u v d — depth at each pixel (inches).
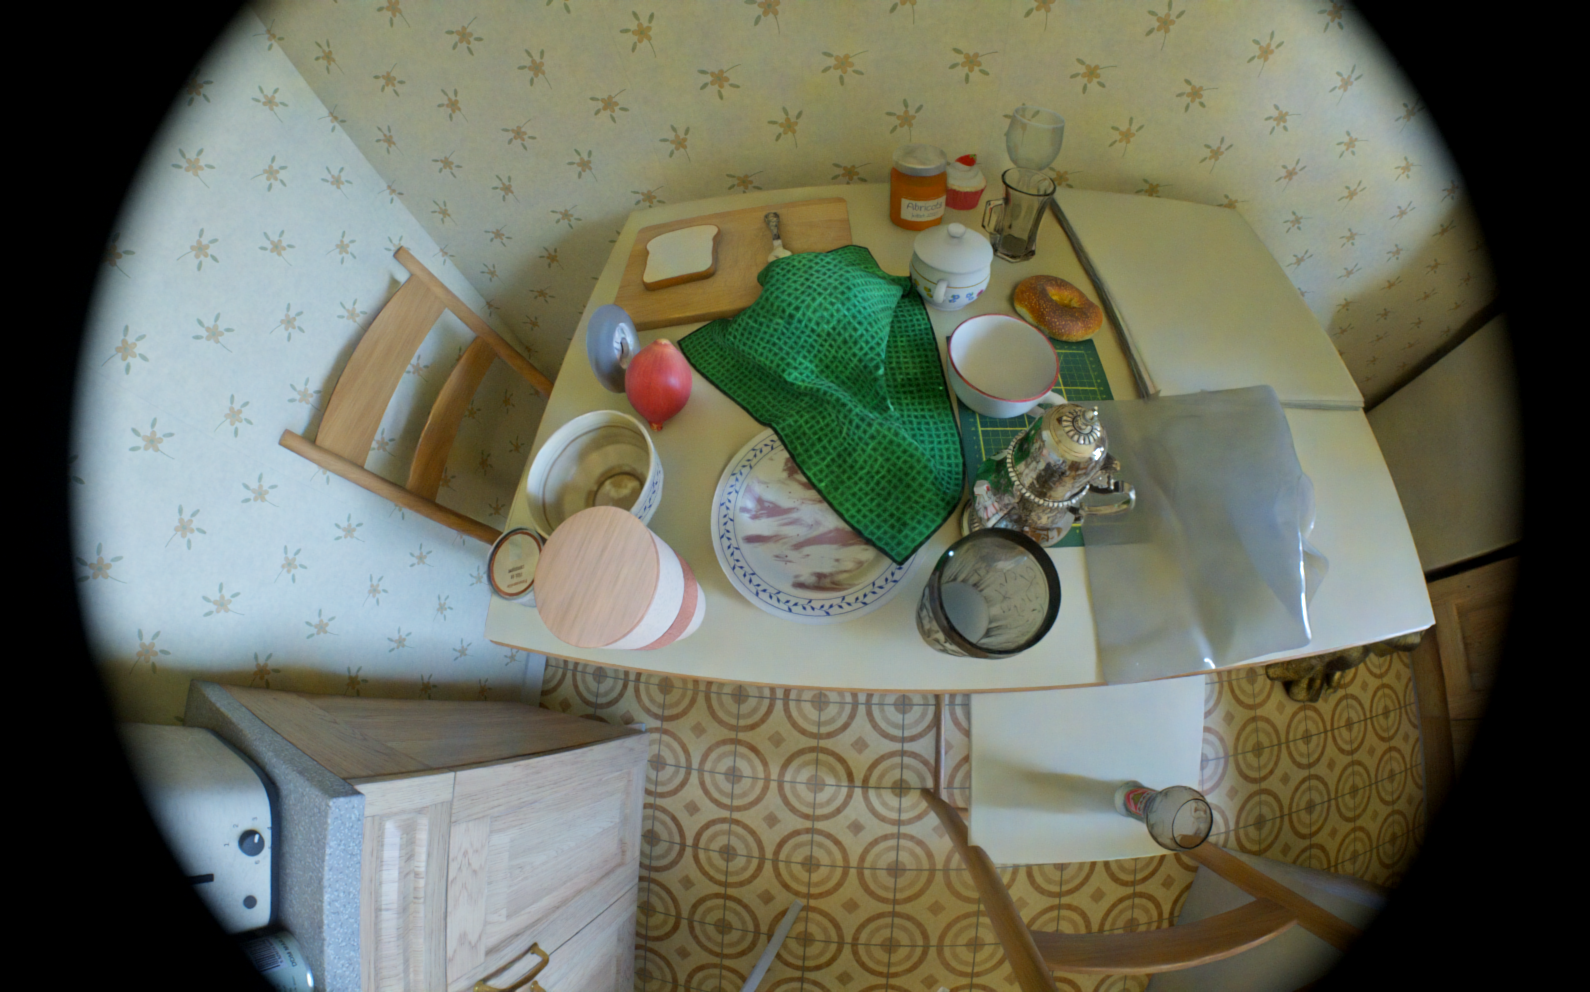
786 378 16.36
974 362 16.68
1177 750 18.56
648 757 38.51
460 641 32.70
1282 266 23.43
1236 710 31.43
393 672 25.47
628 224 25.57
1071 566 13.64
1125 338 16.61
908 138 22.18
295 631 18.37
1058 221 20.91
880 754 36.38
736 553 14.79
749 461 16.17
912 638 13.51
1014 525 11.19
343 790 9.79
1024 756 20.26
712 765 37.66
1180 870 26.29
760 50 17.98
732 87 19.93
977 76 18.13
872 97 20.10
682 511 16.44
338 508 22.29
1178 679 20.21
